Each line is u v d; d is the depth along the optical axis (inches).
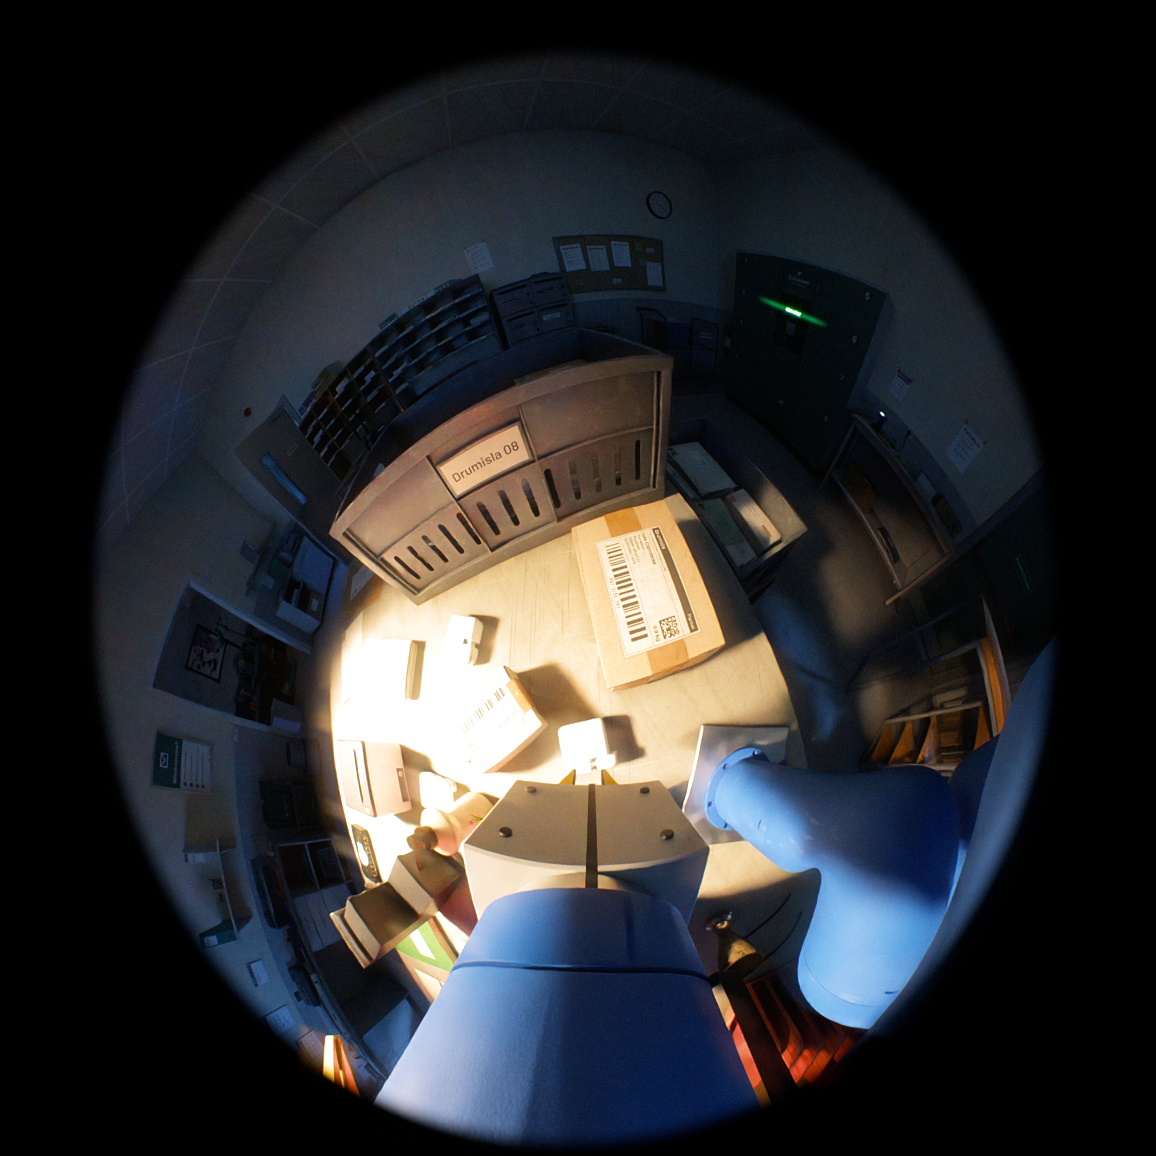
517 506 15.11
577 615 15.67
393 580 15.03
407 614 18.71
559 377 8.62
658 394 10.60
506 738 11.34
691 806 9.42
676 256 30.40
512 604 16.87
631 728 12.43
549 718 13.48
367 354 33.57
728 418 69.18
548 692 14.11
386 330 27.93
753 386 56.79
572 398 10.11
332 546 59.23
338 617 22.03
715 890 6.26
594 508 17.11
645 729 12.24
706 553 15.59
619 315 59.04
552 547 18.09
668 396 10.47
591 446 13.02
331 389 29.39
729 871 6.69
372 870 7.63
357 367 32.99
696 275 37.23
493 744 11.29
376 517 10.78
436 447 9.28
